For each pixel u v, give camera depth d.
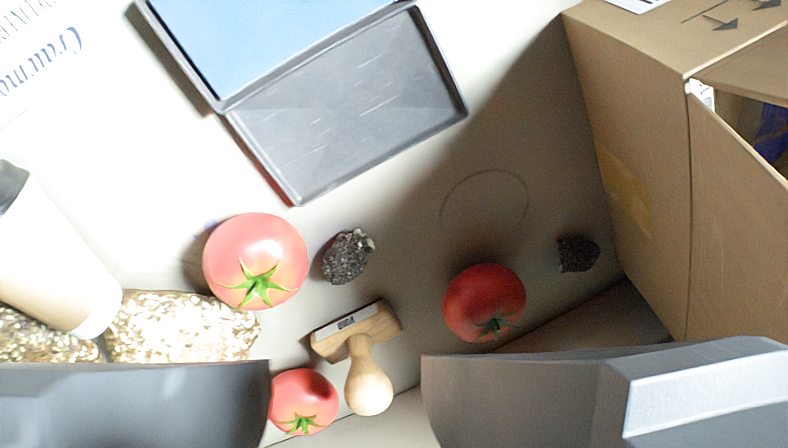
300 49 0.205
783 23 0.145
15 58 0.180
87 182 0.231
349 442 0.393
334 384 0.382
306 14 0.196
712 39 0.157
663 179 0.212
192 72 0.200
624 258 0.338
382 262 0.310
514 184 0.294
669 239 0.237
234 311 0.293
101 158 0.226
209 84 0.213
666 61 0.161
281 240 0.240
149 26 0.193
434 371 0.098
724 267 0.174
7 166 0.190
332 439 0.402
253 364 0.094
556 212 0.316
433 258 0.317
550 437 0.053
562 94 0.261
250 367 0.092
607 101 0.233
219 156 0.242
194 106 0.223
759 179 0.122
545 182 0.298
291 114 0.234
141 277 0.278
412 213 0.291
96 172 0.229
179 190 0.248
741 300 0.164
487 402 0.072
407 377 0.396
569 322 0.380
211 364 0.076
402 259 0.312
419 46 0.226
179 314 0.271
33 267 0.194
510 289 0.295
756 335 0.157
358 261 0.279
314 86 0.228
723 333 0.196
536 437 0.057
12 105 0.192
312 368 0.363
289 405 0.321
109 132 0.219
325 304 0.323
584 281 0.370
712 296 0.199
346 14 0.199
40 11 0.172
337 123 0.243
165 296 0.274
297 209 0.272
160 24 0.186
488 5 0.222
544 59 0.246
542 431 0.055
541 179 0.296
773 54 0.132
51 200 0.219
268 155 0.245
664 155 0.199
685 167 0.183
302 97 0.230
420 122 0.252
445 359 0.091
